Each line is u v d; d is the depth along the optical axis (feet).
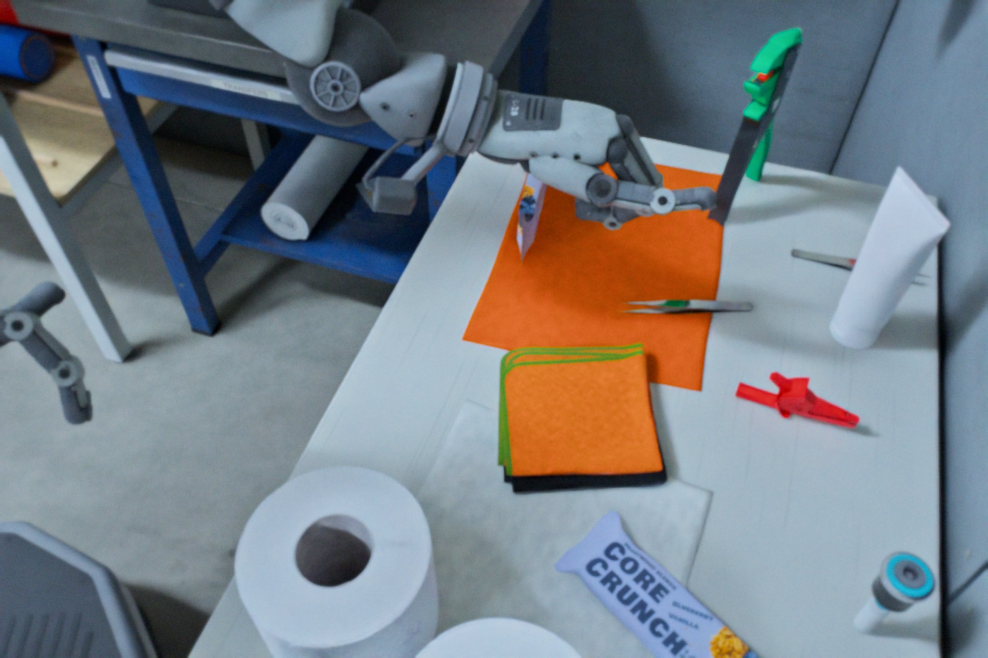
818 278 2.501
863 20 4.796
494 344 2.329
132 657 3.718
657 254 2.560
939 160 2.963
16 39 5.415
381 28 1.861
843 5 4.771
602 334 2.355
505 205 2.703
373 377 2.257
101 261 6.488
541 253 2.560
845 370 2.280
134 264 6.469
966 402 2.114
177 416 5.568
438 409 2.191
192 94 4.223
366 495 1.676
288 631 1.500
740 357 2.307
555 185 1.928
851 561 1.926
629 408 2.140
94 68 4.377
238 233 5.746
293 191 5.546
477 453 2.103
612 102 5.720
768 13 4.940
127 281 6.354
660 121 5.708
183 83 4.187
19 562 3.995
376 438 2.133
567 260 2.542
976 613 1.753
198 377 5.776
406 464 2.085
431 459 2.094
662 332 2.360
